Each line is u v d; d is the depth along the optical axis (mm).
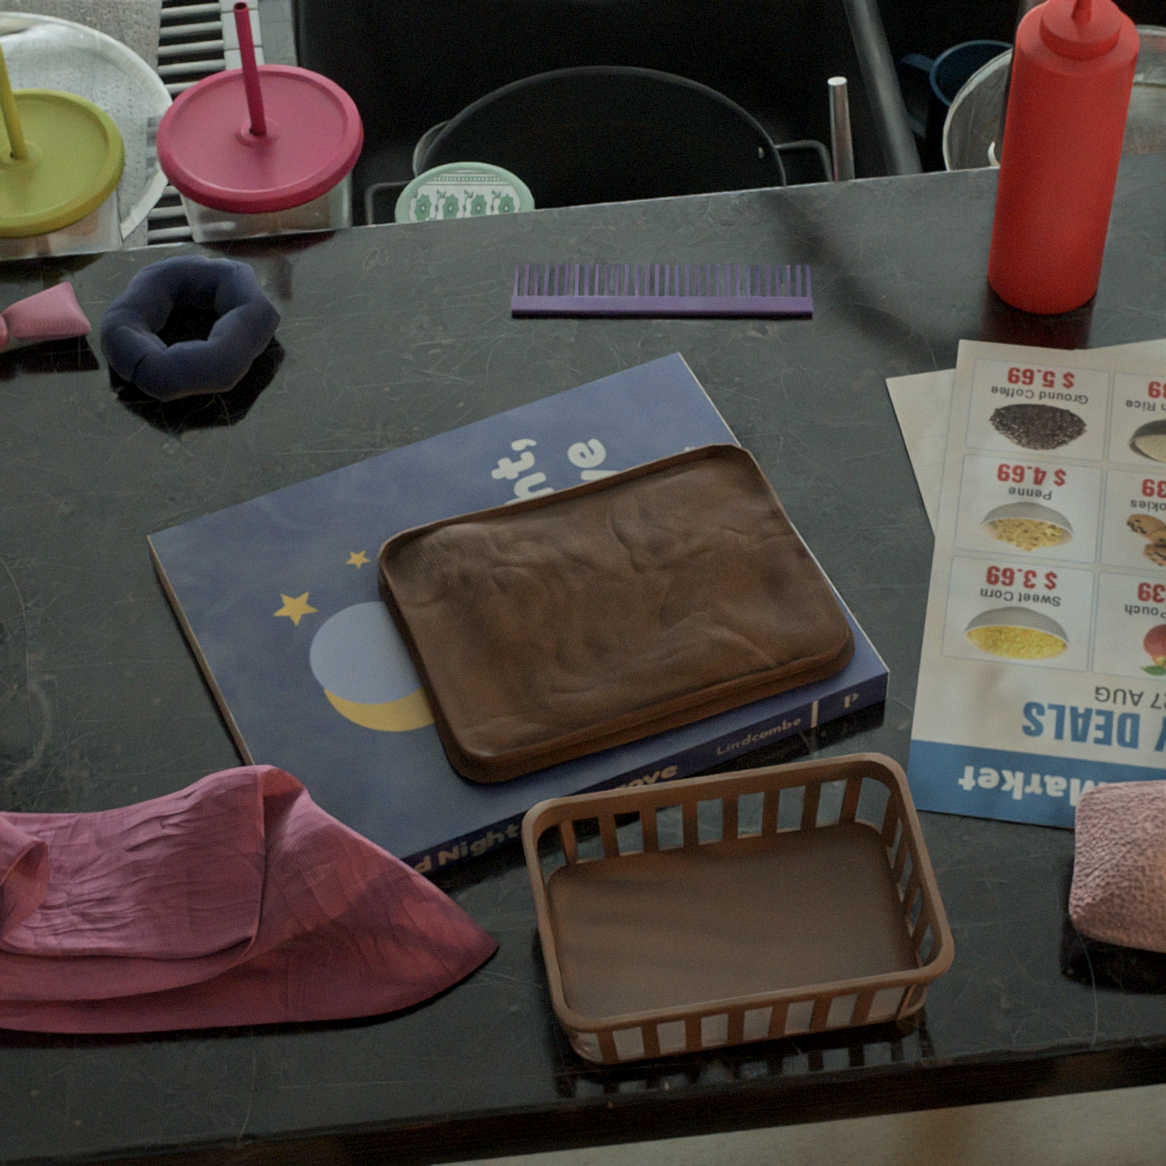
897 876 1164
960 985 1148
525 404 1355
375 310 1397
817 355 1371
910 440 1332
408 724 1211
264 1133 1113
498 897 1179
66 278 1416
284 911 1138
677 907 1172
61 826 1196
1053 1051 1128
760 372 1364
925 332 1379
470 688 1207
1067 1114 1967
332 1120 1116
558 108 1899
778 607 1229
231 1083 1127
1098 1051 1130
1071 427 1332
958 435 1331
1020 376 1354
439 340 1383
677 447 1307
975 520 1299
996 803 1201
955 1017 1138
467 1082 1125
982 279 1401
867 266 1408
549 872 1175
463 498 1291
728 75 2030
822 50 1963
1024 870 1182
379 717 1214
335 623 1247
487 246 1423
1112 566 1279
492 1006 1147
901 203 1436
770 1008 1141
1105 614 1263
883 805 1204
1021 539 1291
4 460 1340
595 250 1420
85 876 1174
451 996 1150
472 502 1289
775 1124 1148
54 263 1423
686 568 1238
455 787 1190
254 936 1129
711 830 1198
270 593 1258
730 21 1994
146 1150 1110
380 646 1238
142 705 1247
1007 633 1258
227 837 1154
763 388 1358
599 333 1383
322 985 1147
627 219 1433
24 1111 1121
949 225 1425
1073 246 1347
